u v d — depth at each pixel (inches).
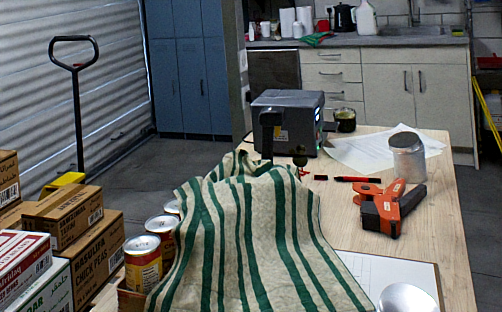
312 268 41.56
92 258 88.95
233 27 74.67
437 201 51.44
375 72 146.35
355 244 44.97
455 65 138.30
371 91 147.31
